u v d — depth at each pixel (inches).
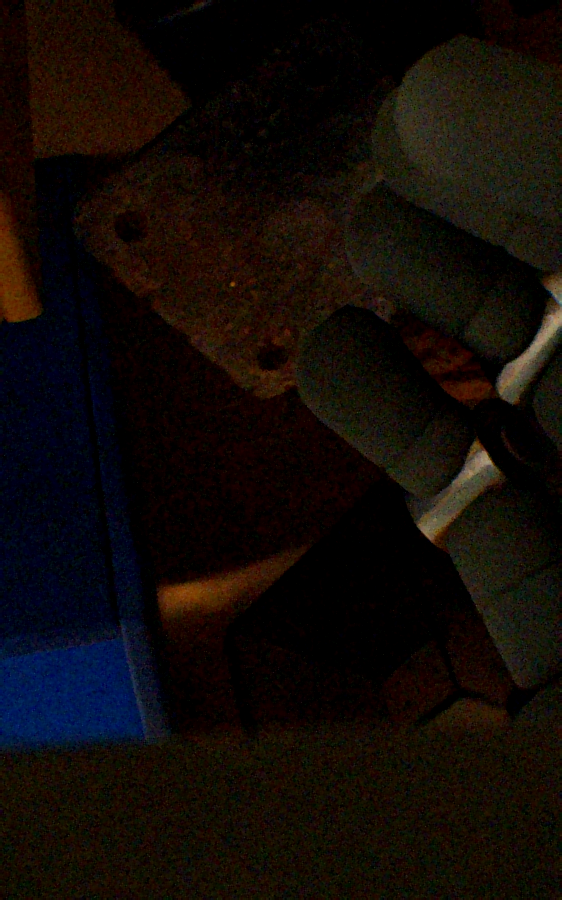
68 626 5.26
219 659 14.06
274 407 11.22
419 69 3.57
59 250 7.71
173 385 10.72
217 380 10.80
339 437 11.72
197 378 10.73
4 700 11.61
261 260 6.45
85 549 5.63
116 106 8.59
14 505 5.87
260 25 6.38
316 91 5.80
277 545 12.73
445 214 4.58
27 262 3.81
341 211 6.33
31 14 7.92
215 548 12.53
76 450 6.18
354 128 5.97
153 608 7.50
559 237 4.39
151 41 6.72
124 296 9.87
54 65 8.23
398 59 6.67
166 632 13.43
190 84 6.99
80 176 8.49
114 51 8.26
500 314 5.05
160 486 11.65
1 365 6.76
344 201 6.29
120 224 9.35
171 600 13.01
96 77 8.38
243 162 5.97
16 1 5.55
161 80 8.52
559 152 3.42
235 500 12.05
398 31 6.59
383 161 4.54
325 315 6.84
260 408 11.18
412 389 5.29
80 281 7.42
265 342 6.88
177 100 8.67
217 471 11.68
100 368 6.71
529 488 5.20
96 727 11.35
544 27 8.88
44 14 7.94
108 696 11.63
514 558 5.06
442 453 5.29
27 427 6.33
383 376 5.27
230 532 12.40
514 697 5.11
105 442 6.22
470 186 3.66
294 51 5.58
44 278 7.45
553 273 4.57
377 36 6.53
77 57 8.23
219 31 6.42
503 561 5.08
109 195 5.93
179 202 6.06
